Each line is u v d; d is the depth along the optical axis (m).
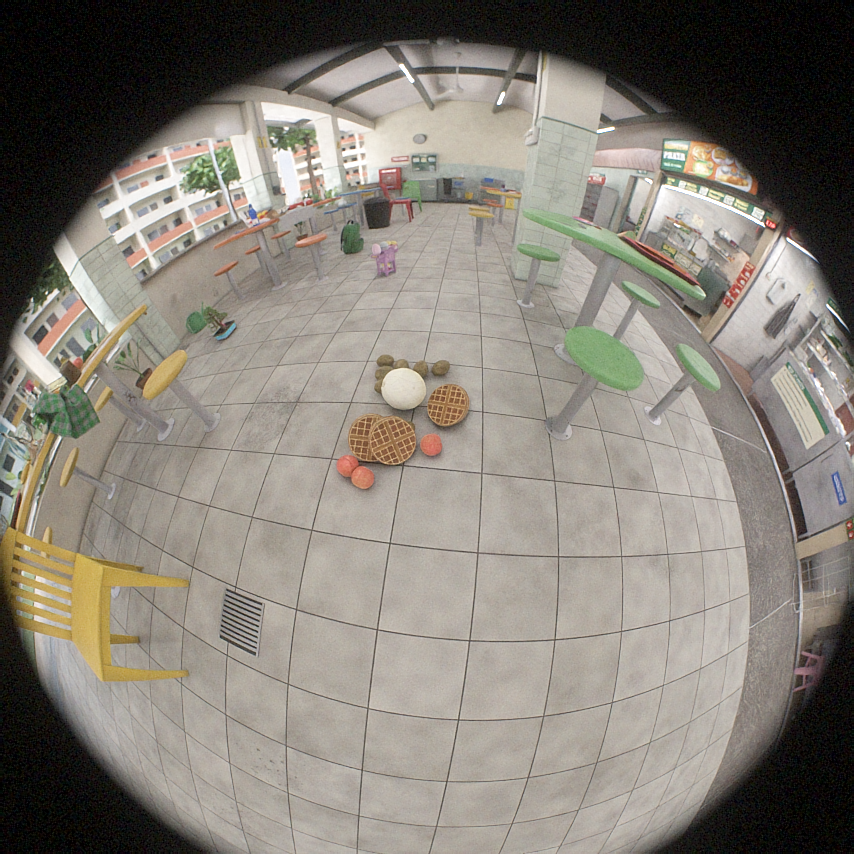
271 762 0.423
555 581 0.760
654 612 0.667
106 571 0.343
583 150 0.531
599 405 1.095
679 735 0.357
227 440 1.031
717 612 0.600
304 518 0.866
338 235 2.858
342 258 2.115
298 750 0.474
